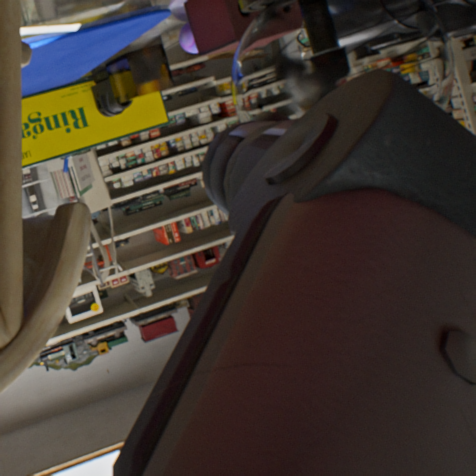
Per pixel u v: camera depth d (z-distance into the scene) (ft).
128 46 2.749
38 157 3.036
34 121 3.046
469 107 6.421
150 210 11.718
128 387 11.586
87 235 0.690
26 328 0.635
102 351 10.858
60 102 3.106
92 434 10.283
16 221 0.649
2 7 0.682
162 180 11.763
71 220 0.683
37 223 0.754
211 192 0.219
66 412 11.396
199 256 10.999
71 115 3.121
